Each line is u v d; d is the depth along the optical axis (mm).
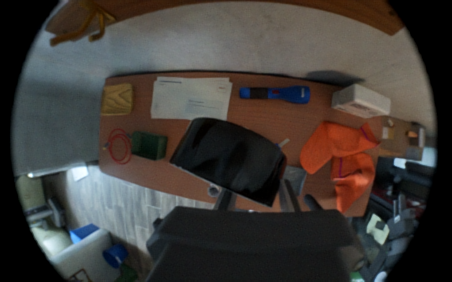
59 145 978
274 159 123
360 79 271
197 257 55
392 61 156
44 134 812
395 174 748
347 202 330
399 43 110
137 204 1449
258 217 72
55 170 1249
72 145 1125
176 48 281
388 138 476
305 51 238
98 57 295
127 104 436
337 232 53
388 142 488
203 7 162
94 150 1408
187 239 62
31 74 577
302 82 350
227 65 356
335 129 329
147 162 434
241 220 71
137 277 1532
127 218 1493
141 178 442
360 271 513
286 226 64
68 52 235
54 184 1867
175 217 76
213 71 409
